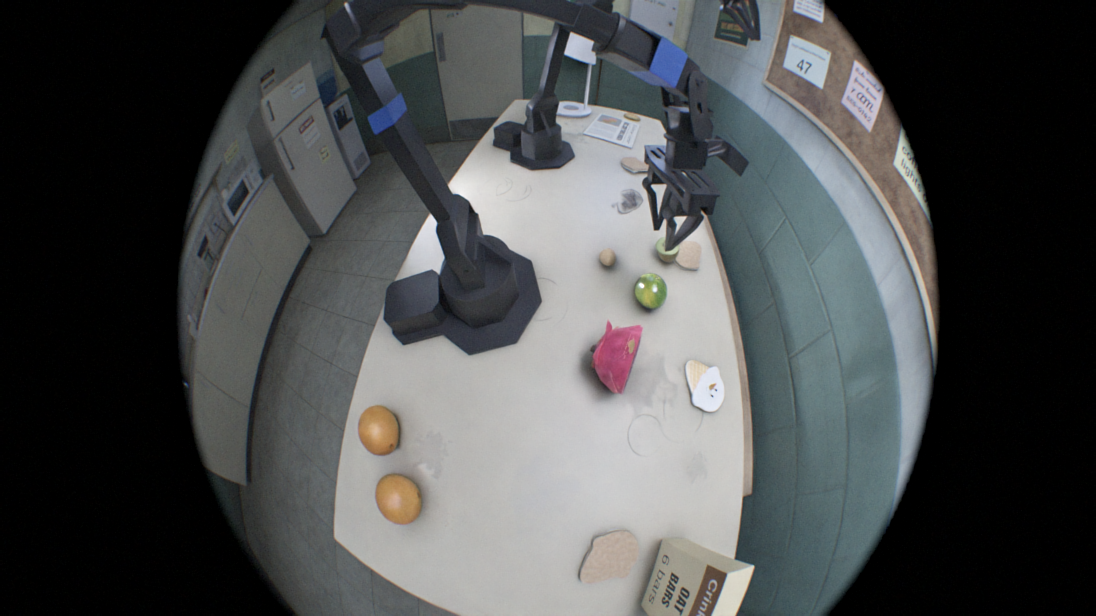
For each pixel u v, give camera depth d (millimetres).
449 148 2123
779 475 436
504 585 221
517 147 687
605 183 622
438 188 240
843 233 298
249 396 638
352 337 1134
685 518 272
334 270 1362
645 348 406
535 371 381
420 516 258
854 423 206
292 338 1067
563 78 1618
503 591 215
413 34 1117
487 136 752
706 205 218
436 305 366
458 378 367
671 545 229
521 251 492
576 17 115
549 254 491
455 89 1708
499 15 1119
